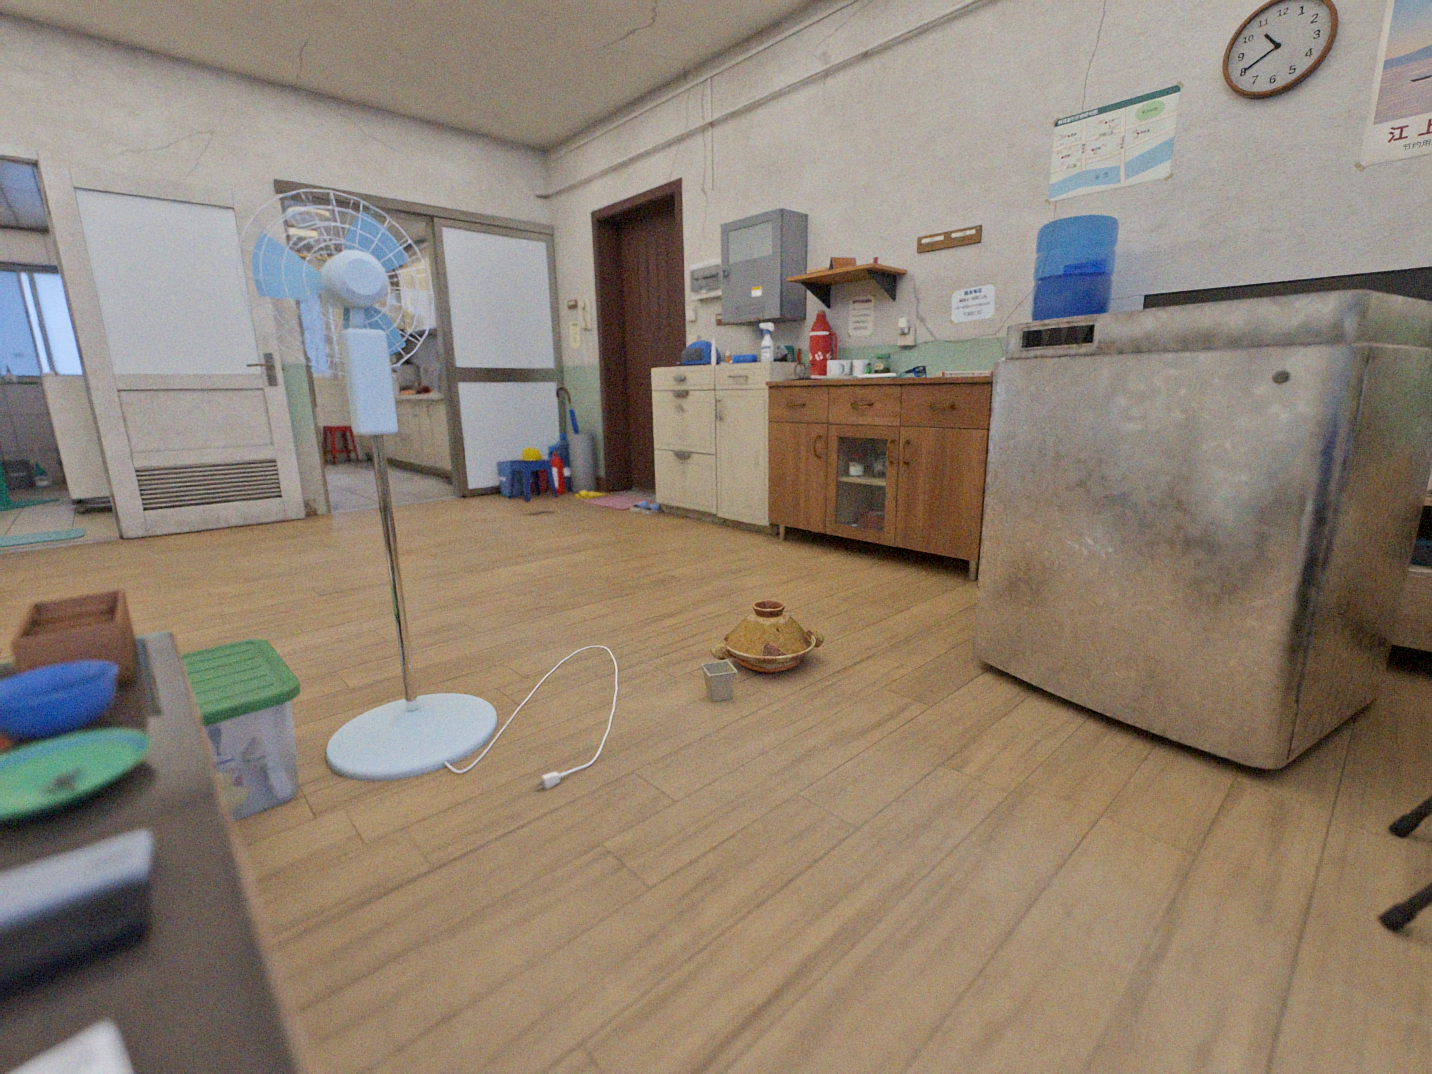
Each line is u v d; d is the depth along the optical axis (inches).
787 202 140.70
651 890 42.91
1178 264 92.75
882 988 35.68
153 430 150.44
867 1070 31.42
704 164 156.71
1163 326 54.33
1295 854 45.27
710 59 150.00
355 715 66.86
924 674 74.35
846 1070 31.43
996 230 110.10
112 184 139.50
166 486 153.41
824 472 126.05
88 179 137.13
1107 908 40.87
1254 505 50.24
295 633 90.08
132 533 150.62
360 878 44.36
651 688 71.89
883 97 120.93
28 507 198.05
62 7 126.55
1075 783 53.68
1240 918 39.95
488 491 208.06
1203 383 51.59
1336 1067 31.22
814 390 124.60
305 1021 34.30
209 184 152.84
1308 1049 32.08
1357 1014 33.81
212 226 151.50
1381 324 47.77
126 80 141.07
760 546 135.45
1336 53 78.27
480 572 119.15
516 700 69.57
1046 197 103.72
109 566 127.37
